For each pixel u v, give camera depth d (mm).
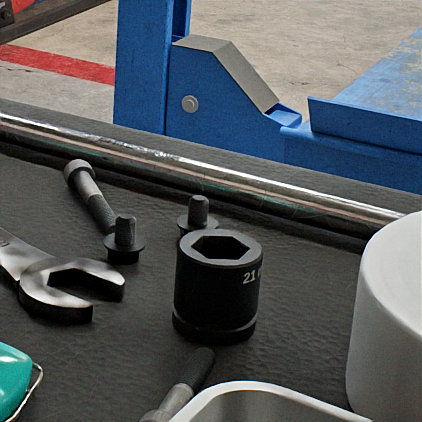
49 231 571
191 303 470
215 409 377
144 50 2989
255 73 2977
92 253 549
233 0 4922
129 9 2977
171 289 517
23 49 4137
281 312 500
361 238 563
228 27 4503
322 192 626
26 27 4308
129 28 2994
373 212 558
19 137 665
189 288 468
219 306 465
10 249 533
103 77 3851
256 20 4616
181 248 472
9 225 576
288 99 3690
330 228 570
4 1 4217
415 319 390
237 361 461
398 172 2742
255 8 4801
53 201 606
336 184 637
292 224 586
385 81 3225
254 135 2910
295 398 376
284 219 592
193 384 427
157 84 2999
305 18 4667
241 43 4293
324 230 580
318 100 2720
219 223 585
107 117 3481
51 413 424
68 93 3686
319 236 574
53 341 472
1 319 488
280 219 592
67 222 581
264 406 381
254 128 2904
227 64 2911
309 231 579
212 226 561
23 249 534
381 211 558
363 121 2698
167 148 683
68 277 517
